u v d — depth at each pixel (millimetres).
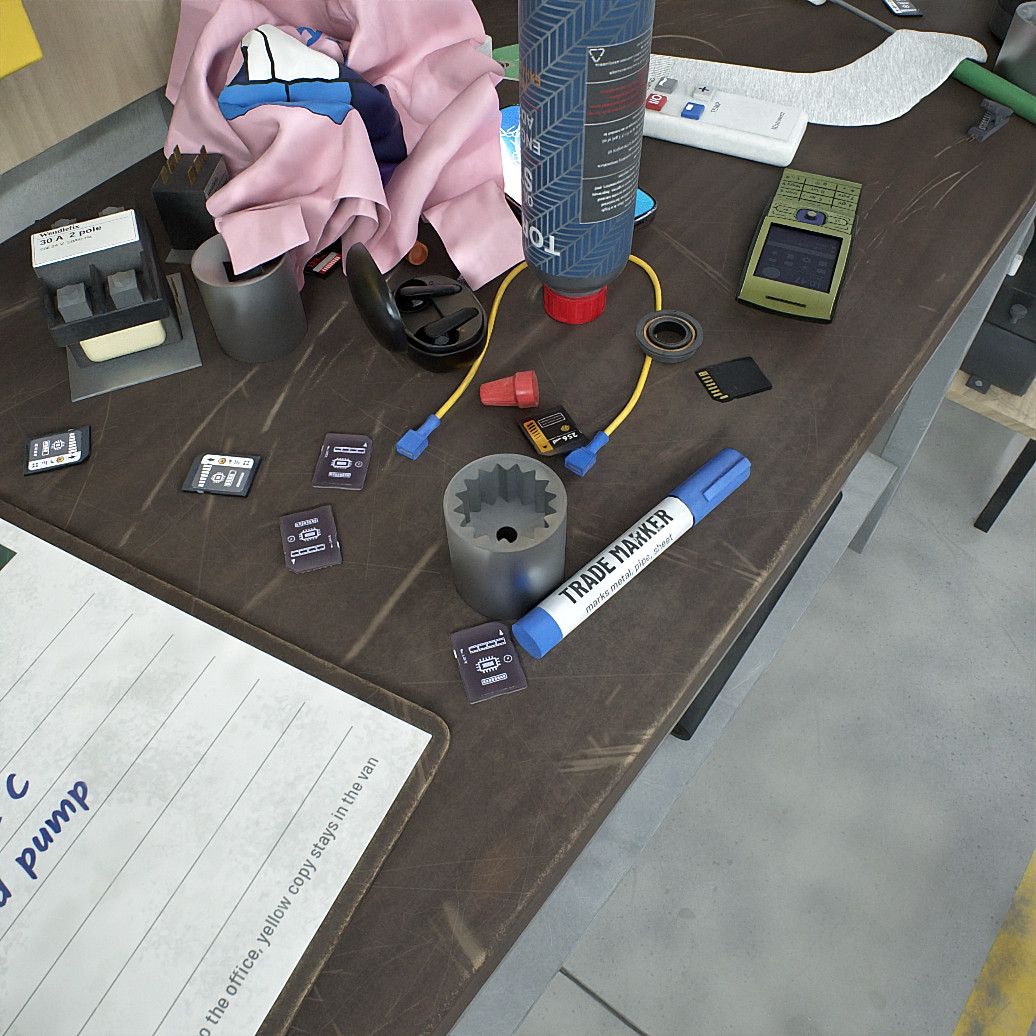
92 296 432
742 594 377
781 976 1073
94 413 446
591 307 470
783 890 1133
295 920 298
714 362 459
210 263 441
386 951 297
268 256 437
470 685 352
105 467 425
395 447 429
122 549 396
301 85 474
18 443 435
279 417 442
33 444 431
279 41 462
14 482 420
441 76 503
